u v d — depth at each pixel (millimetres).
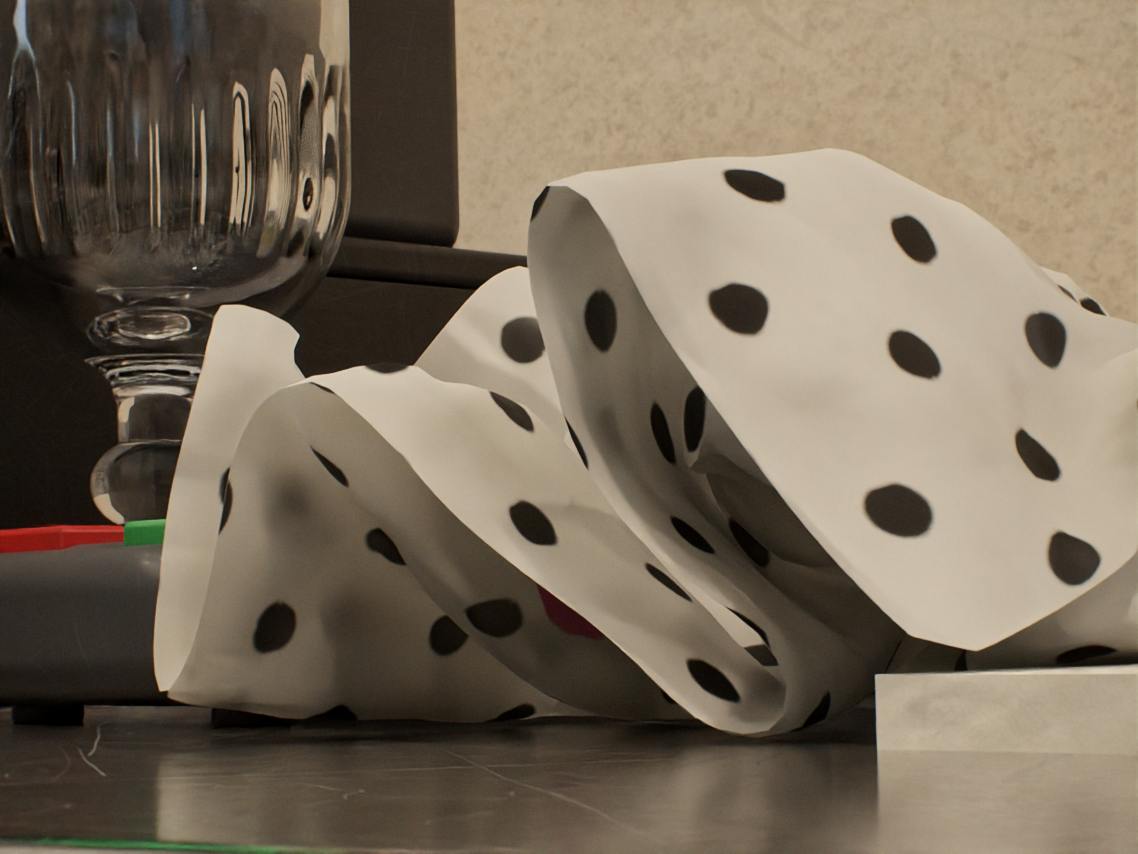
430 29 813
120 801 288
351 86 790
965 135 930
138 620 489
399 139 802
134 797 294
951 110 933
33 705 529
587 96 1021
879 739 356
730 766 325
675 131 998
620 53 1012
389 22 801
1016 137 919
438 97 814
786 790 279
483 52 1049
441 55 815
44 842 240
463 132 1054
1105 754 331
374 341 769
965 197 929
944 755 337
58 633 505
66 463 694
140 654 489
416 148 806
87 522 698
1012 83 920
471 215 1051
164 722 516
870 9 952
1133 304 893
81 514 697
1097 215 901
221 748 404
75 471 696
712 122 989
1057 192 910
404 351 777
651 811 254
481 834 232
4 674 518
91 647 498
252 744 414
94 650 498
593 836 227
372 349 769
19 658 513
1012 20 921
